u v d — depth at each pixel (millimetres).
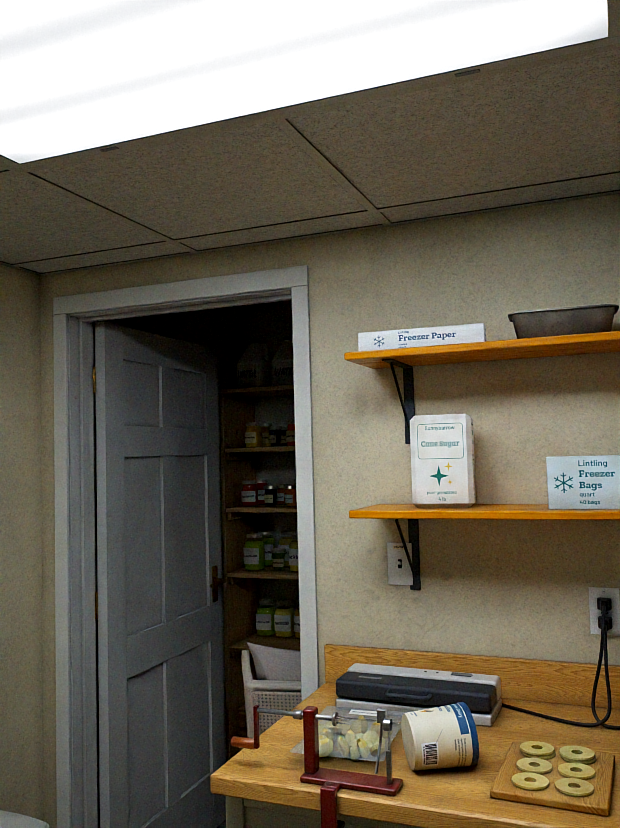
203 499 3200
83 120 1399
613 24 1122
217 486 3287
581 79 1302
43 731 2476
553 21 1115
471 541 1983
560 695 1863
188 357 3114
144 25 1098
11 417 2413
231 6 1057
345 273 2149
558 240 1934
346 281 2147
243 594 3694
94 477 2780
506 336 1973
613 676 1820
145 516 2805
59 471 2481
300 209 1951
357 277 2135
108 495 2585
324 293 2171
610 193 1880
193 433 3123
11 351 2426
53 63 1196
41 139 1477
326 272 2171
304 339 2173
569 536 1893
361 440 2109
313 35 1136
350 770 1505
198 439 3158
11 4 1040
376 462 2090
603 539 1863
